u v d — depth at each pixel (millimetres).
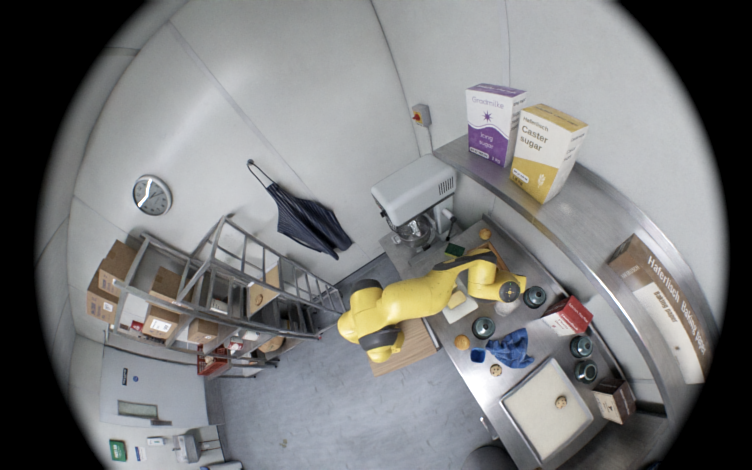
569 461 270
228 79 463
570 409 397
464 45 367
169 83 296
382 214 981
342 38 539
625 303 182
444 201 1069
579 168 332
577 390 414
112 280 387
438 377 1393
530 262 764
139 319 931
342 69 671
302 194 1142
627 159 181
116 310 413
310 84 672
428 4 293
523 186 390
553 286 661
